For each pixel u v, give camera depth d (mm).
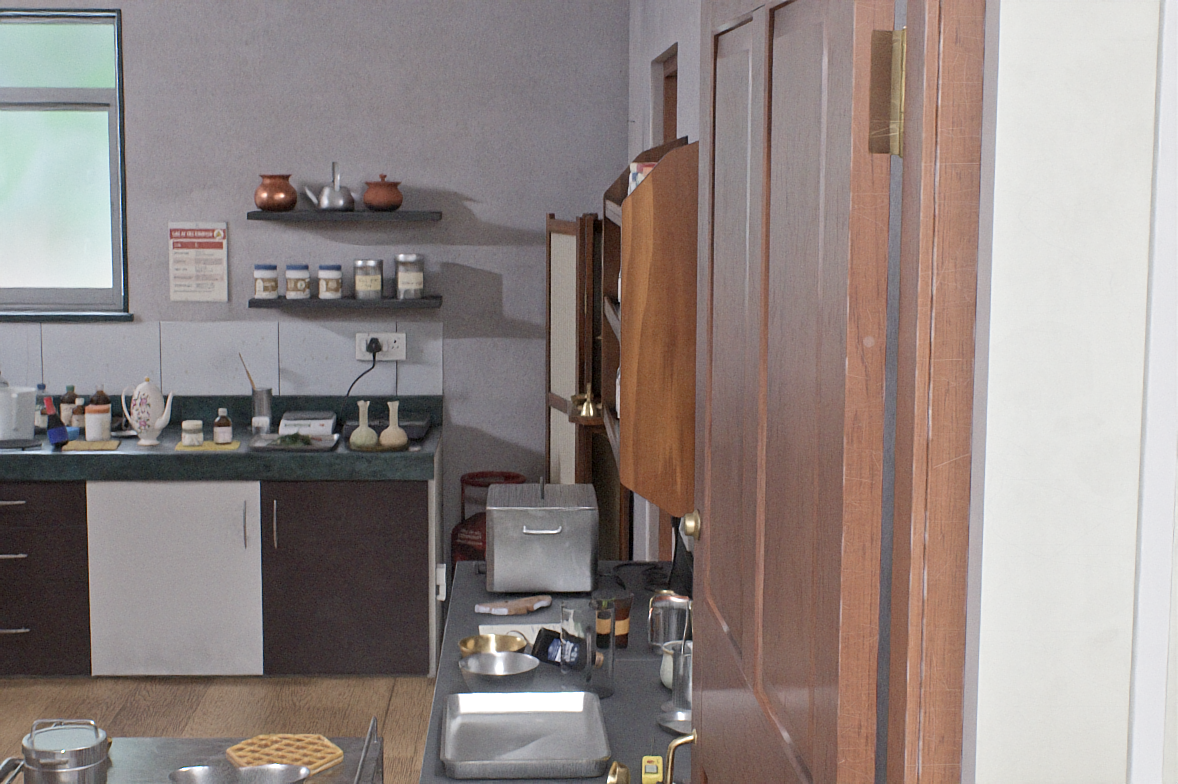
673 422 3591
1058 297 1366
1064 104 1349
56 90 6980
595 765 2931
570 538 4117
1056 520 1387
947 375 1412
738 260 2137
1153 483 1371
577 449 6514
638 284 3555
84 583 6428
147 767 3009
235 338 7005
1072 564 1392
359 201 6957
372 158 6939
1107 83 1348
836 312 1564
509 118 6936
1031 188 1356
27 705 6180
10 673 6460
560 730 3178
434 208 6969
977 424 1405
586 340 6466
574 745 3098
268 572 6443
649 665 3591
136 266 6962
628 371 3576
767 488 1938
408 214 6750
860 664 1560
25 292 7142
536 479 7109
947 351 1409
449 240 6986
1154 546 1377
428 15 6879
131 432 6751
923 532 1427
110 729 5927
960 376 1412
